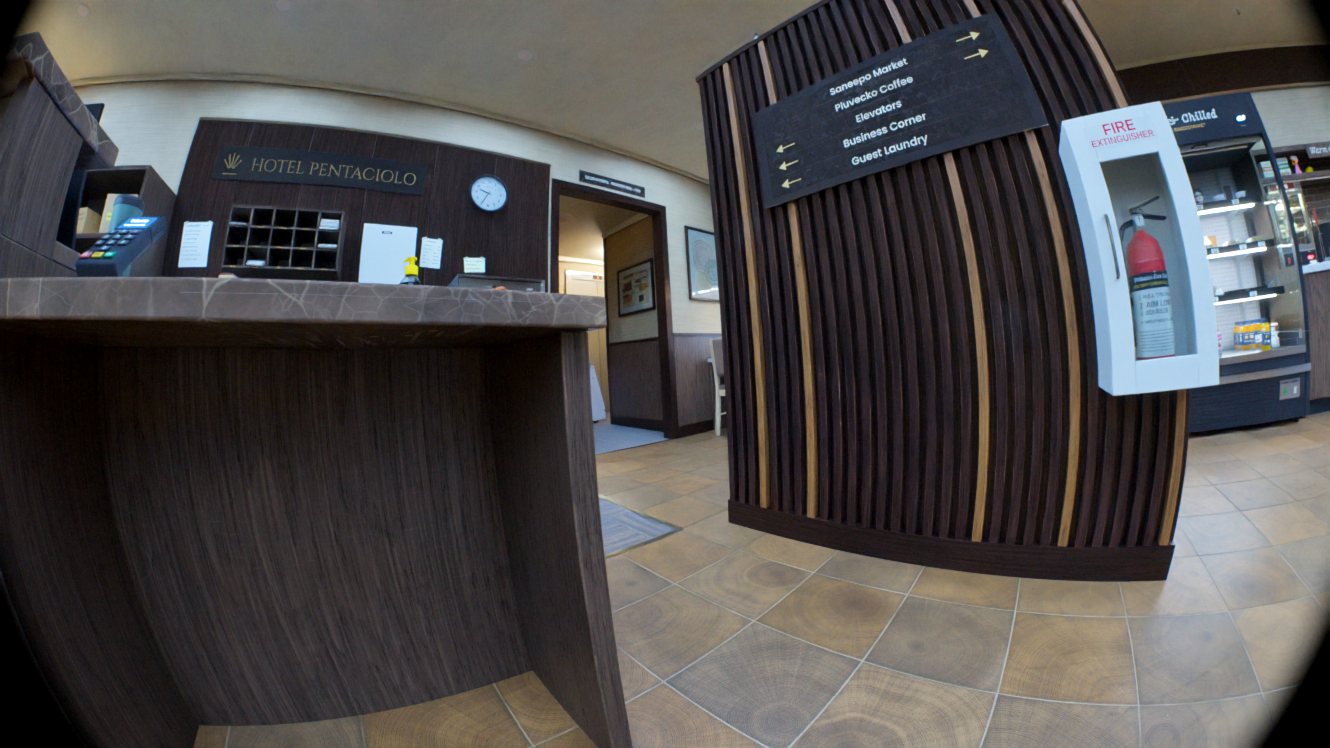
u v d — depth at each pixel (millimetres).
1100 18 1115
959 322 960
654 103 2854
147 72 735
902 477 1073
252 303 227
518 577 669
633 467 2671
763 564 1197
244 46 1144
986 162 867
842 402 1264
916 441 1046
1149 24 887
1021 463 796
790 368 1440
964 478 920
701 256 4130
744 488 1549
